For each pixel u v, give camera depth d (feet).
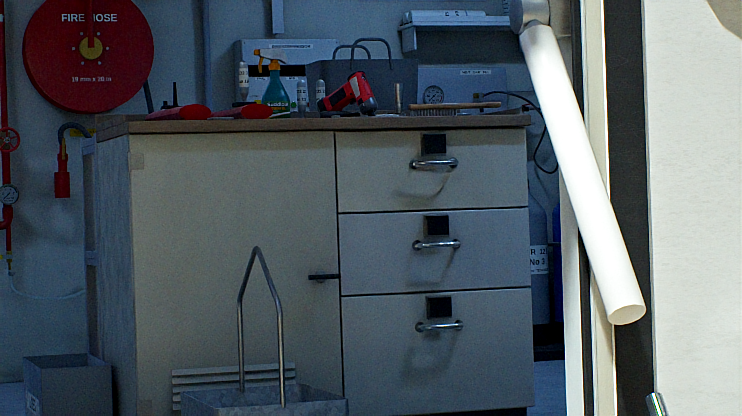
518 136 15.314
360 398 14.849
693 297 9.601
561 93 9.138
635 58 9.487
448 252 15.105
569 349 9.757
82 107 21.930
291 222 14.680
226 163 14.516
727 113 9.677
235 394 14.120
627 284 8.483
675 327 9.566
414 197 15.015
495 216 15.241
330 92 16.898
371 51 23.668
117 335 15.171
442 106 15.261
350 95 15.263
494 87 23.943
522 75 24.336
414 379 14.998
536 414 16.970
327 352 14.765
